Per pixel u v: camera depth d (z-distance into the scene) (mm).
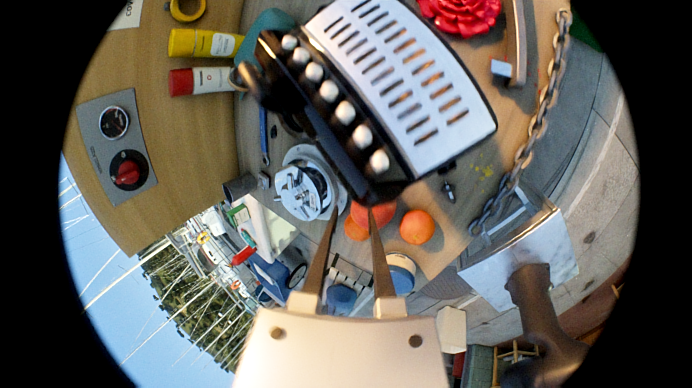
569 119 373
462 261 466
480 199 214
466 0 82
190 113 283
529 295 237
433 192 250
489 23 92
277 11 166
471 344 1604
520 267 319
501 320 1145
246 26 251
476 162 197
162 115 214
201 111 310
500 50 112
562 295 622
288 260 2727
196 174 370
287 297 2309
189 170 343
